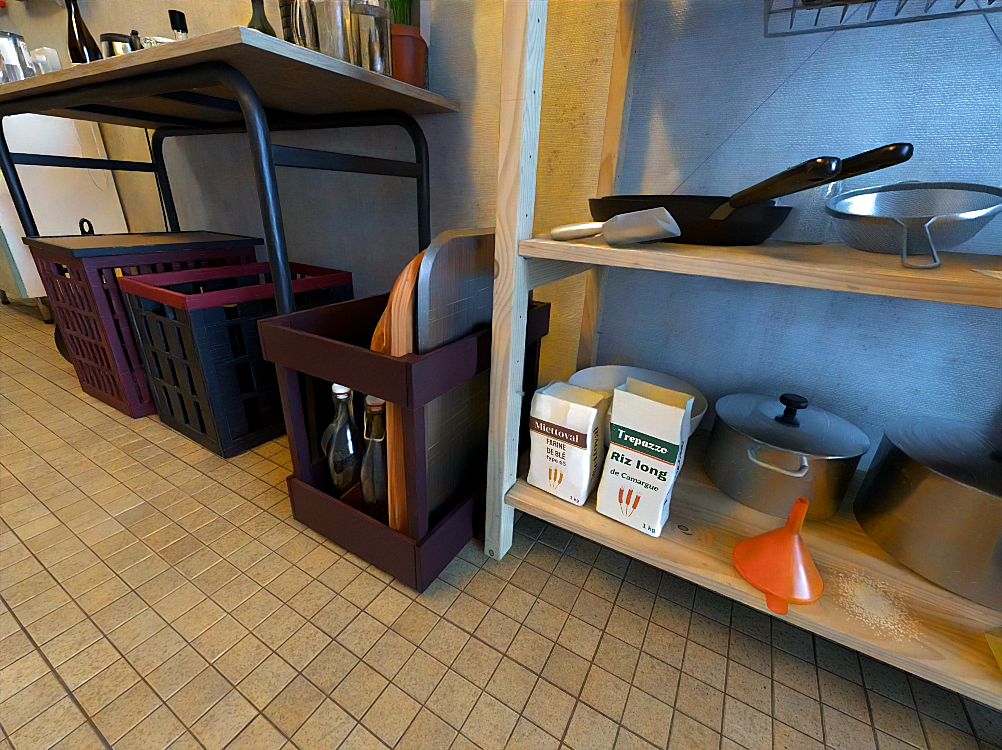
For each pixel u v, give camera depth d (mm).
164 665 542
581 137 855
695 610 646
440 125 1001
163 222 1772
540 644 587
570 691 532
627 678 550
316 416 783
